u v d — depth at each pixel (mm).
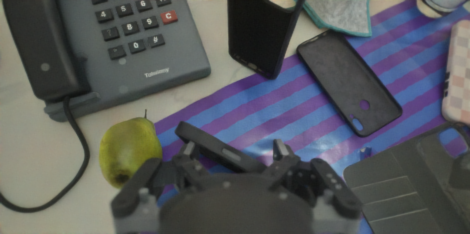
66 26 278
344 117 291
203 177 136
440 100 312
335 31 334
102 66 277
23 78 305
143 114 295
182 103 301
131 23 283
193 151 194
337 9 337
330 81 312
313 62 321
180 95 304
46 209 258
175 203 125
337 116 299
